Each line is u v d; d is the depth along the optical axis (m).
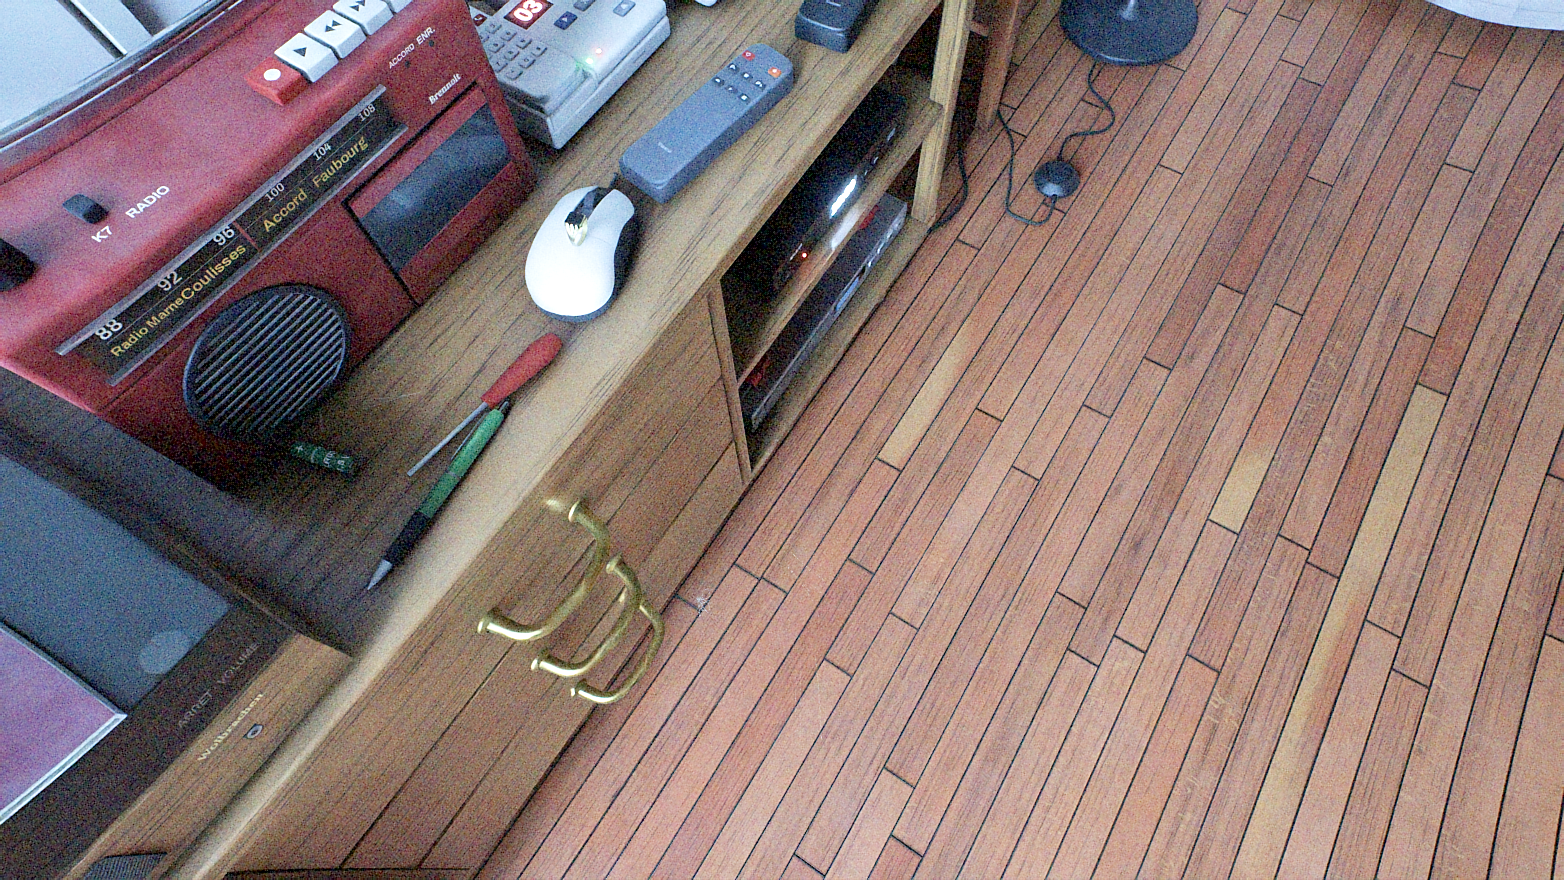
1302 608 1.075
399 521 0.552
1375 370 1.219
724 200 0.663
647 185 0.653
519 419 0.583
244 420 0.538
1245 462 1.161
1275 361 1.227
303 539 0.548
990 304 1.278
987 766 0.999
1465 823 0.975
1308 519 1.125
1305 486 1.145
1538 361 1.220
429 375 0.598
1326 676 1.040
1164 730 1.015
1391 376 1.214
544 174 0.676
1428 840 0.967
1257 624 1.067
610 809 0.986
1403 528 1.118
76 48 0.610
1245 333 1.248
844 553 1.112
